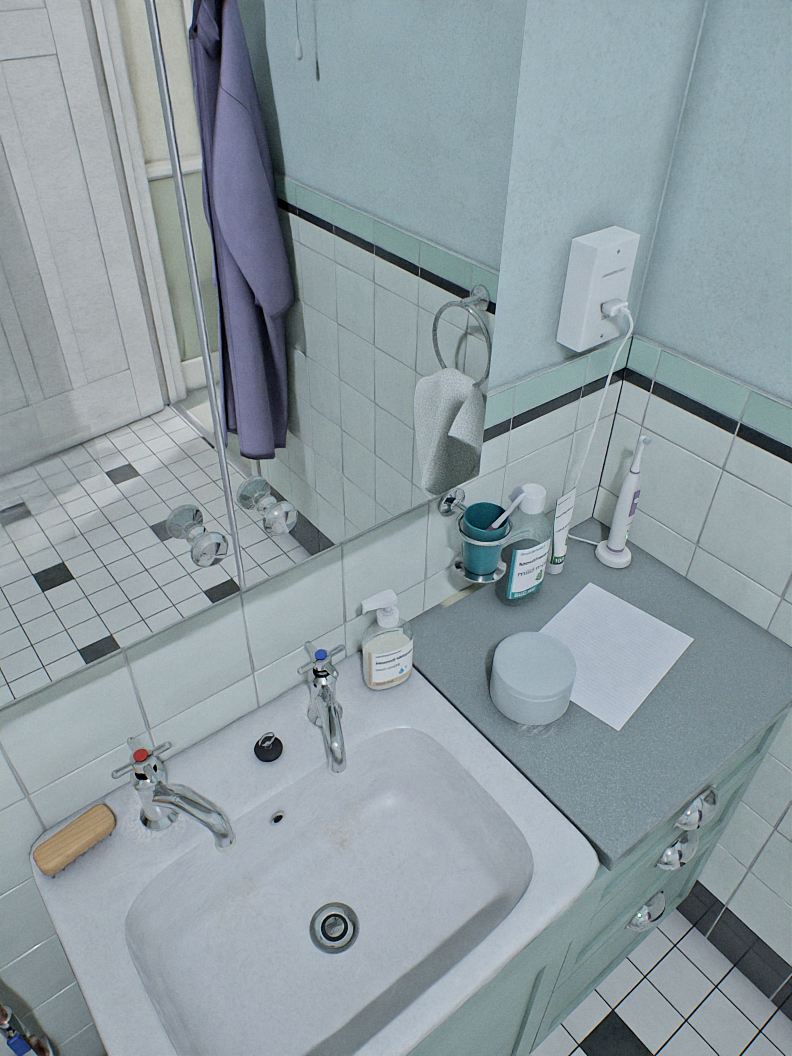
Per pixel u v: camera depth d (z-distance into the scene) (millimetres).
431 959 976
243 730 1072
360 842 1096
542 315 1061
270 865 1048
